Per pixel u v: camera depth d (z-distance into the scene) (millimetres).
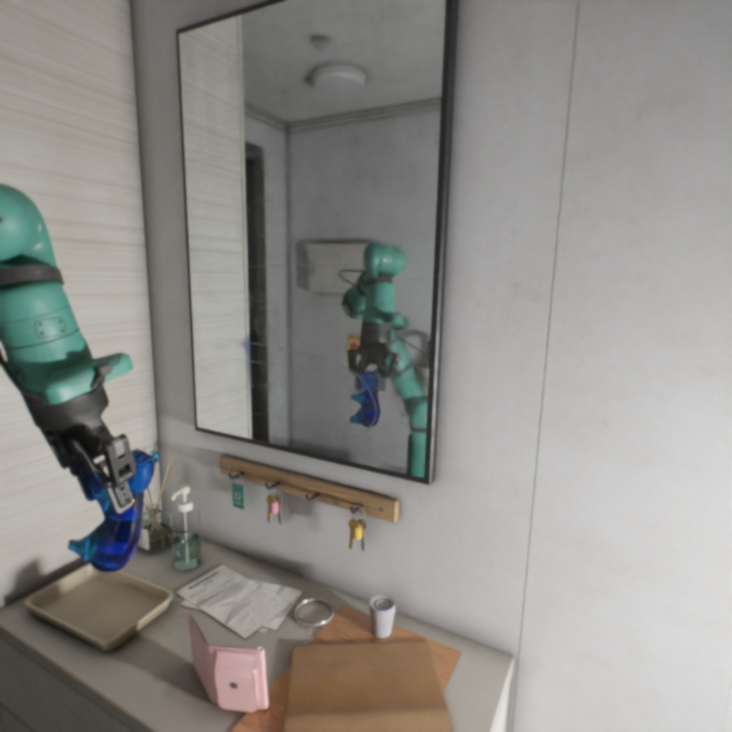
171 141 927
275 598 863
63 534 914
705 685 624
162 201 963
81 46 851
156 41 906
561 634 706
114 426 984
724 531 587
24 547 855
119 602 846
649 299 588
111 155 919
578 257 619
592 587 674
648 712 663
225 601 851
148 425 1056
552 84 603
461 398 724
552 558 695
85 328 910
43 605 834
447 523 768
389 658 727
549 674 724
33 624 792
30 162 799
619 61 566
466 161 668
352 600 865
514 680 753
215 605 841
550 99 606
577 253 619
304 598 868
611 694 684
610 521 649
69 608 828
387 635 776
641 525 631
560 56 594
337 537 880
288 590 887
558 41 593
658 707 656
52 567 903
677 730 649
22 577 857
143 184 982
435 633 788
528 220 641
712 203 544
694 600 615
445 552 777
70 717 721
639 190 576
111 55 899
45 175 821
